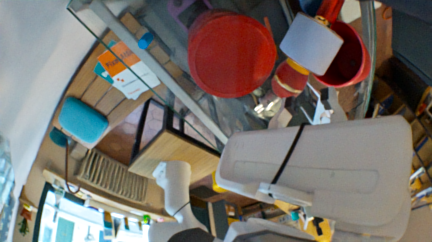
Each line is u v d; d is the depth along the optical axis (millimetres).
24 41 98
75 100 731
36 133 561
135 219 1735
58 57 289
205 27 121
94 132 908
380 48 1054
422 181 584
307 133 119
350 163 79
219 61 146
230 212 3638
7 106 134
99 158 1670
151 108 1439
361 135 78
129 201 1839
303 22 150
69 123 817
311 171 104
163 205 2328
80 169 1395
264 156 148
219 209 3395
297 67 196
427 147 523
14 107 170
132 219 1736
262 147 155
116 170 1737
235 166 179
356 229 61
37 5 74
